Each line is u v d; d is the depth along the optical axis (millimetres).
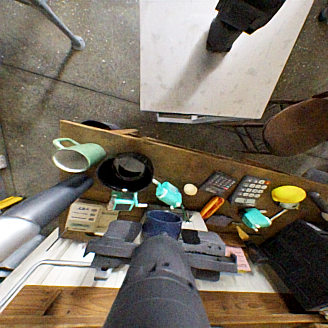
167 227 189
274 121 631
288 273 510
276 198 418
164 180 409
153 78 269
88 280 461
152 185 417
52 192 272
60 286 409
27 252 1472
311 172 1296
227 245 534
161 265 79
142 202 454
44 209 233
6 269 1438
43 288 395
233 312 460
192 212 459
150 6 217
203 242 136
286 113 614
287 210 519
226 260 128
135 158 274
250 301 507
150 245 109
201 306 62
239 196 442
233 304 483
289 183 443
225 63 262
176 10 221
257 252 563
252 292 542
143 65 257
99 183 402
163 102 294
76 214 424
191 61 258
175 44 243
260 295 539
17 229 190
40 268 445
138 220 505
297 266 494
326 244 442
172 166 383
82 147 274
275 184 442
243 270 488
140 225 197
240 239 563
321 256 447
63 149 249
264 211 494
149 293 58
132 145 342
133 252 124
